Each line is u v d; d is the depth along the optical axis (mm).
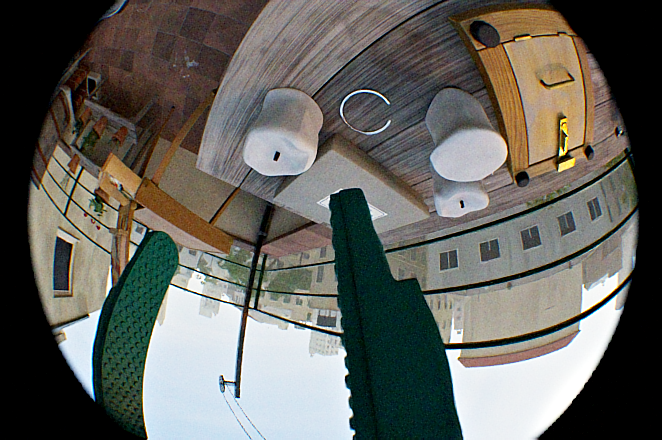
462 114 136
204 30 501
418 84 162
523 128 134
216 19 463
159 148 1163
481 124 123
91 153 627
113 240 441
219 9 413
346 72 165
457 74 137
